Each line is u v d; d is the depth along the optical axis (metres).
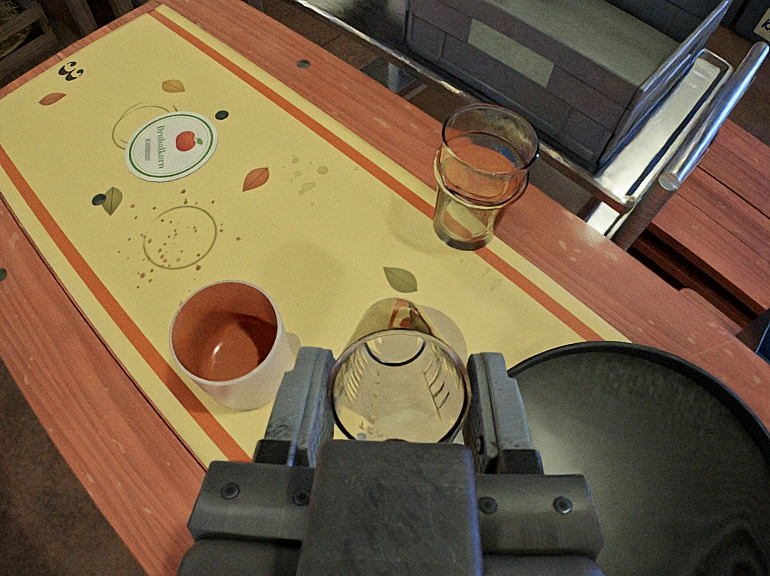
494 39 0.619
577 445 0.373
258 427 0.381
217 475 0.115
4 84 1.436
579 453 0.370
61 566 0.963
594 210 0.873
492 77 0.546
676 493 0.355
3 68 1.423
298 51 0.596
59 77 0.575
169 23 0.626
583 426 0.380
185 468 0.364
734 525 0.342
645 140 0.555
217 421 0.382
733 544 0.335
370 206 0.483
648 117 0.575
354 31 0.622
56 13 1.925
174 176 0.495
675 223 1.012
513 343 0.419
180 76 0.572
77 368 0.398
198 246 0.458
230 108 0.545
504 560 0.097
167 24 0.625
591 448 0.372
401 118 0.542
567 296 0.442
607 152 0.498
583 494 0.109
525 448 0.129
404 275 0.448
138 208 0.477
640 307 0.439
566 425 0.380
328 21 0.642
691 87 0.610
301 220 0.474
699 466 0.364
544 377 0.399
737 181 1.076
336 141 0.523
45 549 0.977
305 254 0.456
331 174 0.501
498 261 0.457
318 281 0.443
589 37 0.633
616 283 0.450
